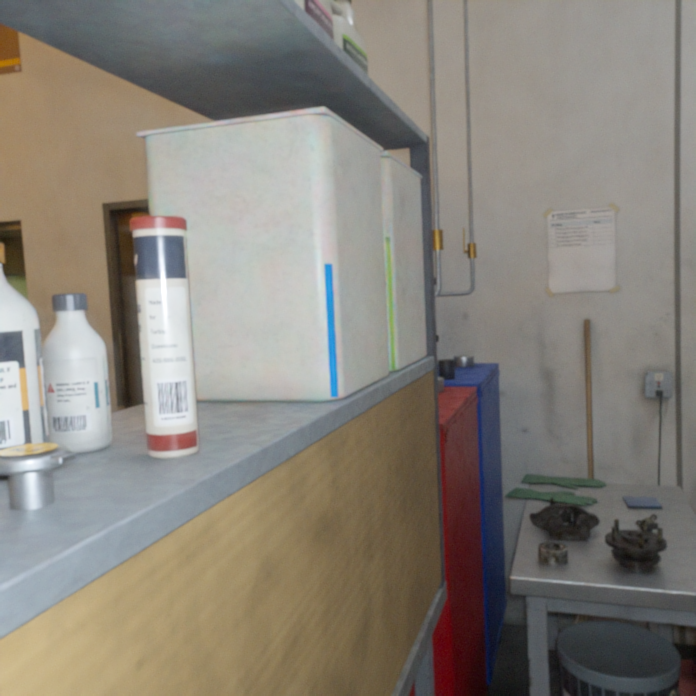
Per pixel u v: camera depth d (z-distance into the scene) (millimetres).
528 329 3178
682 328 2983
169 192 1034
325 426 897
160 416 676
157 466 654
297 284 984
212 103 1172
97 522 496
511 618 3323
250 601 688
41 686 423
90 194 3835
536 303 3157
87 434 723
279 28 859
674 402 3018
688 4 2872
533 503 2312
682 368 2997
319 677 866
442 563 1646
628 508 2224
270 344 1006
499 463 3093
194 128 1013
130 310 3965
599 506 2254
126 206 3764
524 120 3103
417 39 3216
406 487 1325
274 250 990
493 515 2830
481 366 3051
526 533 2037
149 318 670
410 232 1436
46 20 810
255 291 1005
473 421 2338
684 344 2986
